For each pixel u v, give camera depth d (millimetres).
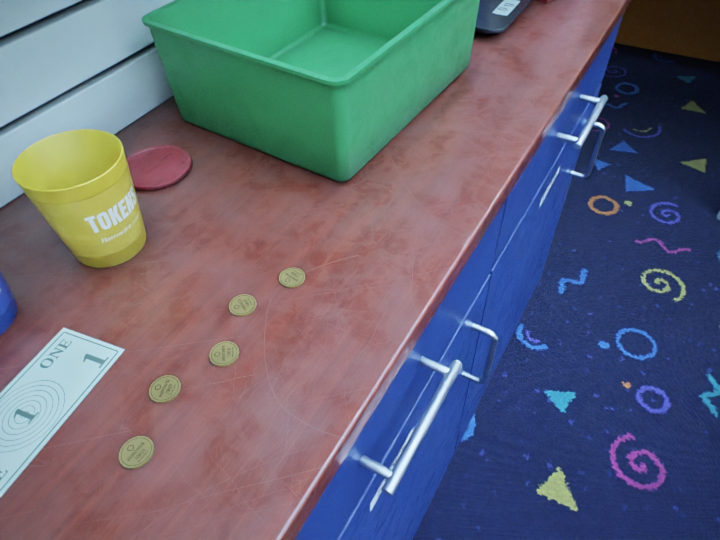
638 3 2514
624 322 1603
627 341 1558
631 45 2637
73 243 523
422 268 539
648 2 2493
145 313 511
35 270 552
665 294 1669
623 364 1508
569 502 1267
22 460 418
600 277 1722
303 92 565
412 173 641
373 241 566
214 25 719
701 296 1660
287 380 458
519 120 708
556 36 860
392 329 490
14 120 612
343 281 531
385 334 487
